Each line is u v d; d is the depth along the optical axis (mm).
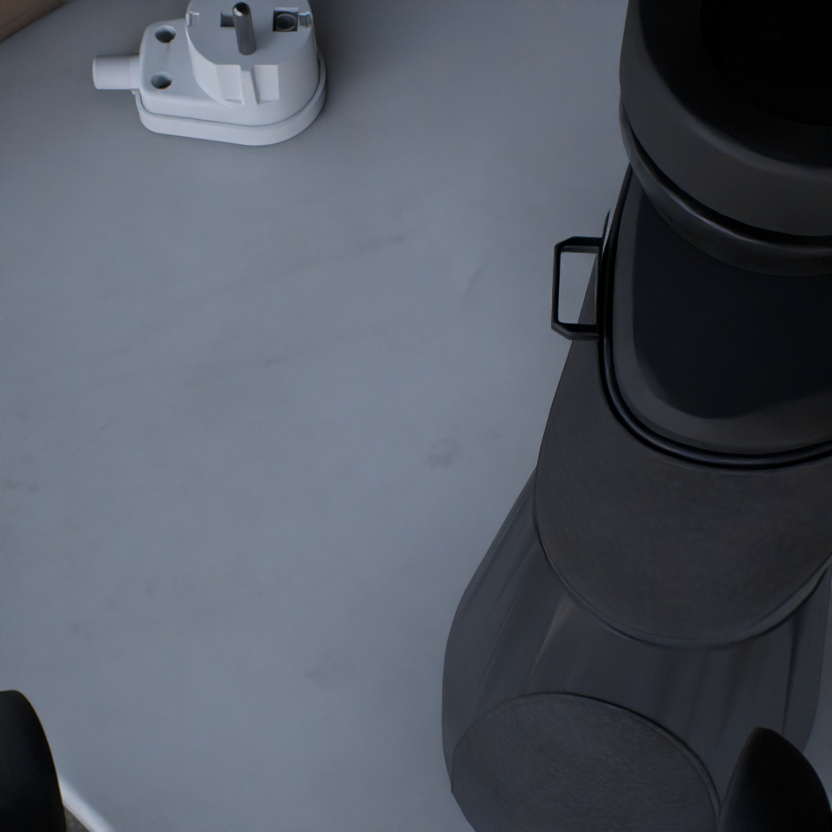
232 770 475
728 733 363
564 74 559
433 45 564
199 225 539
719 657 331
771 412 275
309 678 485
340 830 469
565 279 531
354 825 469
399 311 528
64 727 480
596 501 298
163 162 548
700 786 381
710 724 356
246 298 530
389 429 513
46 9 565
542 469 319
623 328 282
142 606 493
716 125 251
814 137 253
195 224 539
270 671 485
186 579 496
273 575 496
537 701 369
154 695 483
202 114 541
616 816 394
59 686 484
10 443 512
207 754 477
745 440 275
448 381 519
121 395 518
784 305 281
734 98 256
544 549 336
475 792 432
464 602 415
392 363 521
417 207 541
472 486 506
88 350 523
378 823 469
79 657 487
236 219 540
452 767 447
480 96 556
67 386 519
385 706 481
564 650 347
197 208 542
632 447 282
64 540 501
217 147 550
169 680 485
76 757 477
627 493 290
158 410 516
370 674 485
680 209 271
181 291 531
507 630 368
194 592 494
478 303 528
